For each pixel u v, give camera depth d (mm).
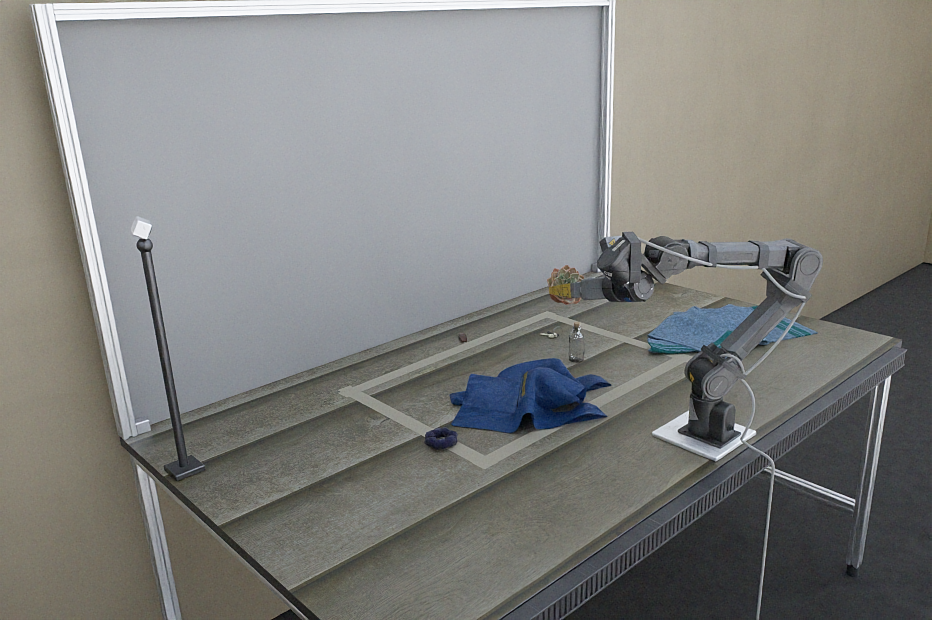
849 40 3722
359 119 1978
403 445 1663
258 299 1903
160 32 1614
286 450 1661
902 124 4353
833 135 3835
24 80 1528
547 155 2464
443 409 1810
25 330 1632
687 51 2908
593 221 2690
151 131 1646
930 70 4439
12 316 1610
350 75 1932
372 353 2132
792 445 1684
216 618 2106
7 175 1546
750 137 3335
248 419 1799
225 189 1784
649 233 3011
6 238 1570
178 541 1978
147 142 1646
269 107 1810
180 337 1792
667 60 2842
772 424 1690
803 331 2157
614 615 2213
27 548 1736
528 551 1318
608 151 2620
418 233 2188
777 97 3406
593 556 1305
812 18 3450
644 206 2951
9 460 1669
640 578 2354
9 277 1590
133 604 1936
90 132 1568
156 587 1967
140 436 1742
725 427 1592
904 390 3432
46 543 1761
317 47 1856
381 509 1447
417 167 2134
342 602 1218
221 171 1768
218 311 1840
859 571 2348
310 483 1538
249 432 1741
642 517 1395
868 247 4430
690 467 1543
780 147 3522
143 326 1729
